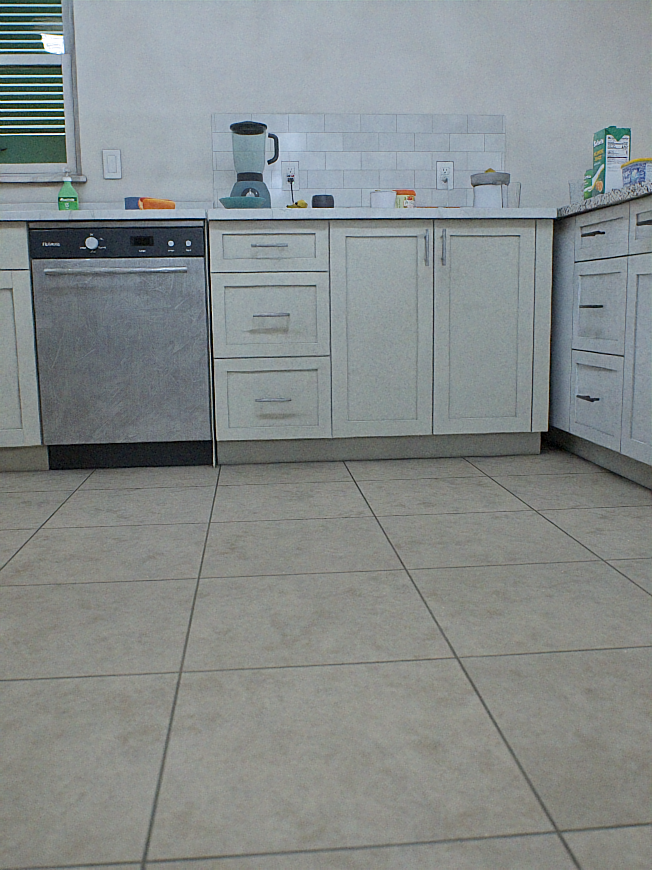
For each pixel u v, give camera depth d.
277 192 3.380
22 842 0.887
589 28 3.391
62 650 1.392
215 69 3.287
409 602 1.595
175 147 3.320
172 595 1.653
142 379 2.856
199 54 3.272
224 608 1.578
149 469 2.936
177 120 3.305
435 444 3.069
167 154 3.322
